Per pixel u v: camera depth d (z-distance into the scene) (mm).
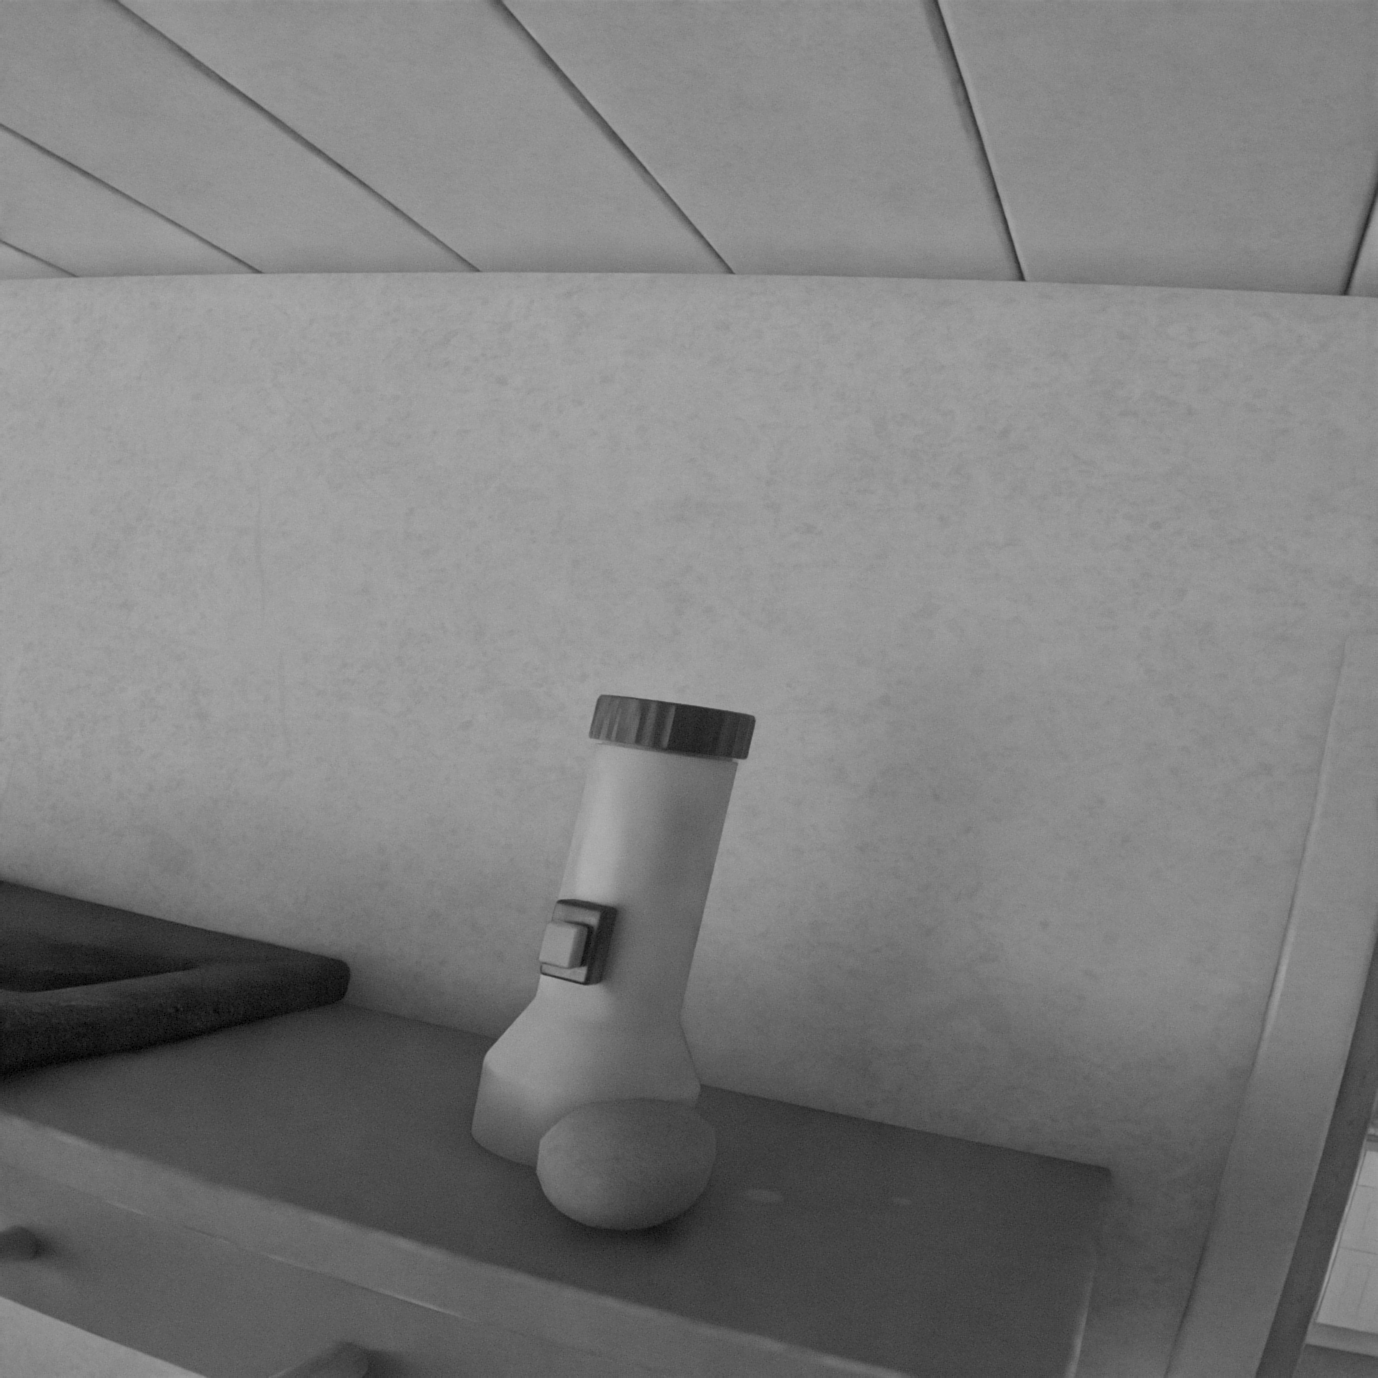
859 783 526
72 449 674
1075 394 517
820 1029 519
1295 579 483
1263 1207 449
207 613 633
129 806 635
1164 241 467
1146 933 485
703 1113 483
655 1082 405
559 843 562
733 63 383
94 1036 431
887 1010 511
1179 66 346
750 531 552
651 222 521
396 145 474
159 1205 347
